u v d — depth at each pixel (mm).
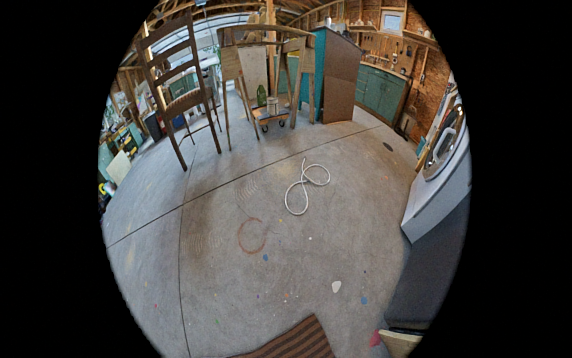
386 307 195
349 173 661
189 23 212
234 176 649
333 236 426
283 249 404
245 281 322
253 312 256
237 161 738
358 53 805
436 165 195
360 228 433
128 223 302
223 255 372
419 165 637
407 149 997
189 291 248
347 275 320
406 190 547
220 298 267
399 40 718
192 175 660
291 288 313
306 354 161
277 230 453
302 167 684
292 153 783
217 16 1528
